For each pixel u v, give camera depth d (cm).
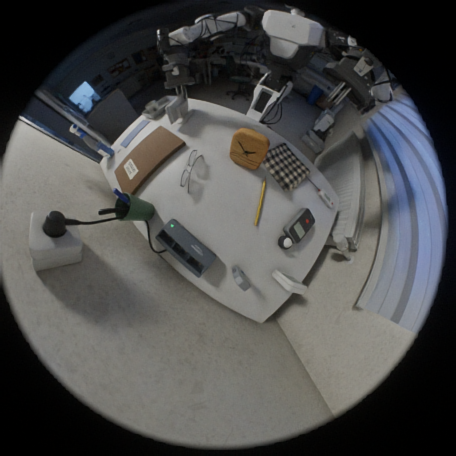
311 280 33.2
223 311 22.7
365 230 17.3
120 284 10.4
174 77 10.7
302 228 22.0
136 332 6.1
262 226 25.0
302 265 24.2
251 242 24.8
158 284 17.4
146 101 119.6
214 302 24.4
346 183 28.9
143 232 25.3
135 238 23.1
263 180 25.6
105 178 28.1
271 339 17.9
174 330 10.4
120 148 27.6
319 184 25.4
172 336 9.1
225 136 26.5
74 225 6.0
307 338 14.4
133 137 27.4
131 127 28.3
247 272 24.5
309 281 33.8
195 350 8.5
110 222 18.1
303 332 17.7
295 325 22.8
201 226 25.2
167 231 21.6
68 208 7.0
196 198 25.6
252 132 16.7
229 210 25.3
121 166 24.9
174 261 24.8
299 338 16.7
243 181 25.6
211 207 25.4
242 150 20.8
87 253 8.1
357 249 18.6
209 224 25.2
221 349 10.6
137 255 19.2
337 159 41.2
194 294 22.6
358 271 14.2
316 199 25.1
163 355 5.4
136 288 12.5
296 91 112.9
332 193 25.2
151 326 8.6
